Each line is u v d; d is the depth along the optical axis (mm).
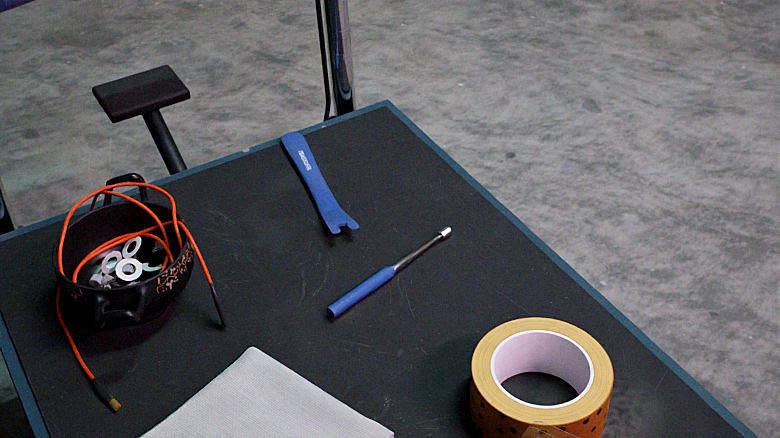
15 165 1584
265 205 1016
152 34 1904
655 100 1689
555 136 1613
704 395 815
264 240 974
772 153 1564
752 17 1904
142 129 1655
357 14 1948
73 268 897
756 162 1547
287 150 1078
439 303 901
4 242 980
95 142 1629
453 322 882
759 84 1720
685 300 1316
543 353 817
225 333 878
